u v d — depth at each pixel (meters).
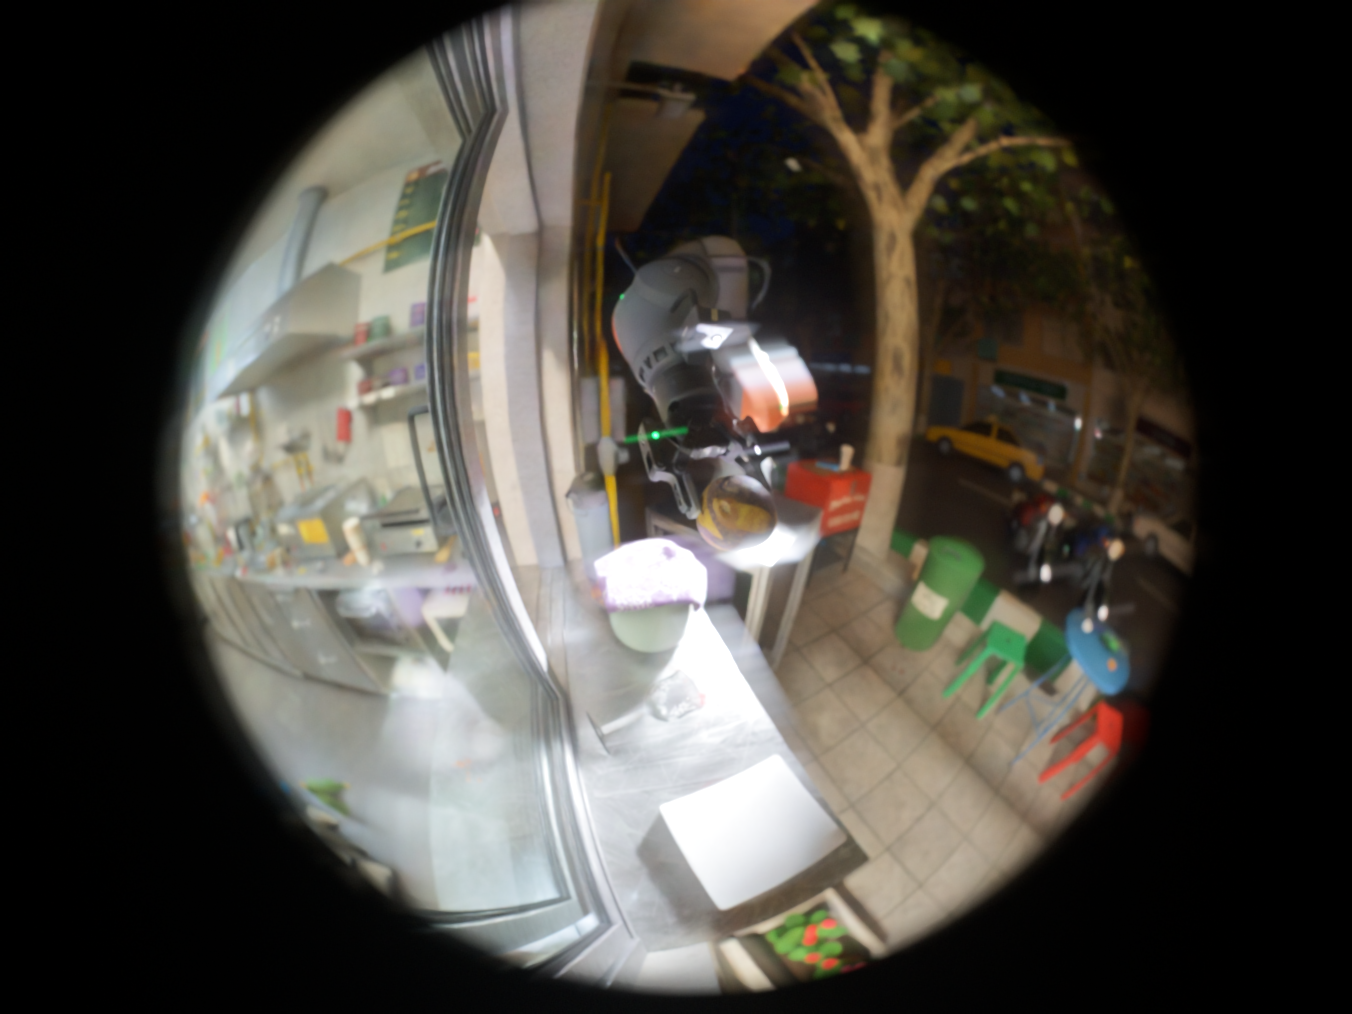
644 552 0.494
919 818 0.357
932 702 0.908
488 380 0.515
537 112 0.111
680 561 0.453
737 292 0.604
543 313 0.510
